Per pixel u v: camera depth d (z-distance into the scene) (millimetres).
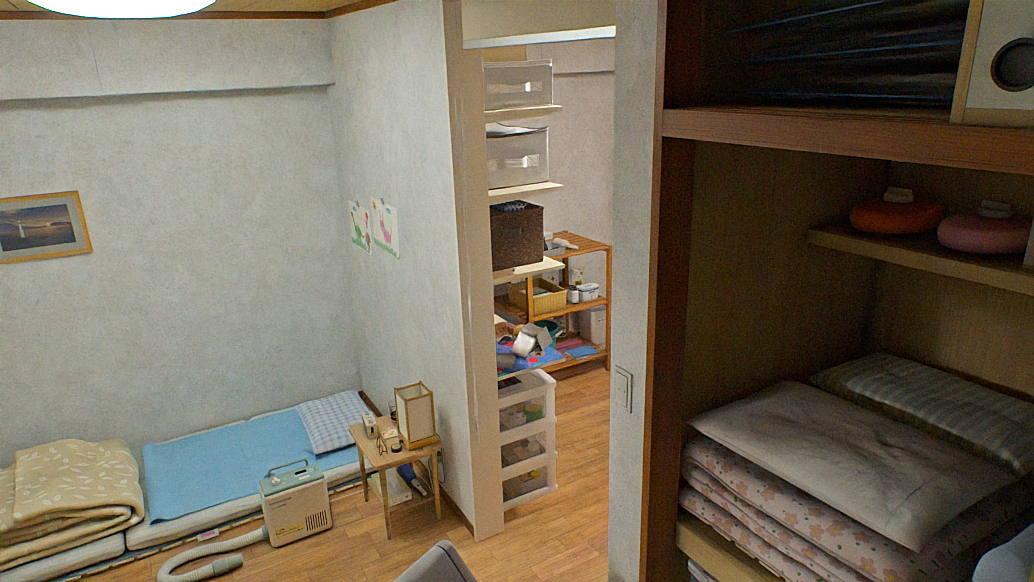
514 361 3121
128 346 3726
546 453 3386
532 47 4279
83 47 3117
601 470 3652
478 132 2587
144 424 3878
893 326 2268
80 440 3534
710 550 1867
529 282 4242
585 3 1774
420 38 2632
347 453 3697
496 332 3491
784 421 1785
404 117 2936
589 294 4631
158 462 3662
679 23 1497
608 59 4593
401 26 2772
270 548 3149
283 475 3172
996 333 1992
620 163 1716
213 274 3851
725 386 2045
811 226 2050
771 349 2113
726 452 1849
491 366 2912
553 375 4773
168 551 3155
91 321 3602
